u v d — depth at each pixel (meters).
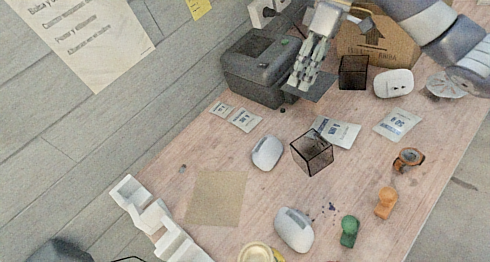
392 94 0.784
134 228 1.020
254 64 0.832
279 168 0.775
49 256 0.729
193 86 0.957
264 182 0.761
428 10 0.486
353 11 0.805
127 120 0.831
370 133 0.761
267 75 0.804
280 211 0.635
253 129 0.895
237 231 0.696
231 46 0.938
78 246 0.883
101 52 0.705
